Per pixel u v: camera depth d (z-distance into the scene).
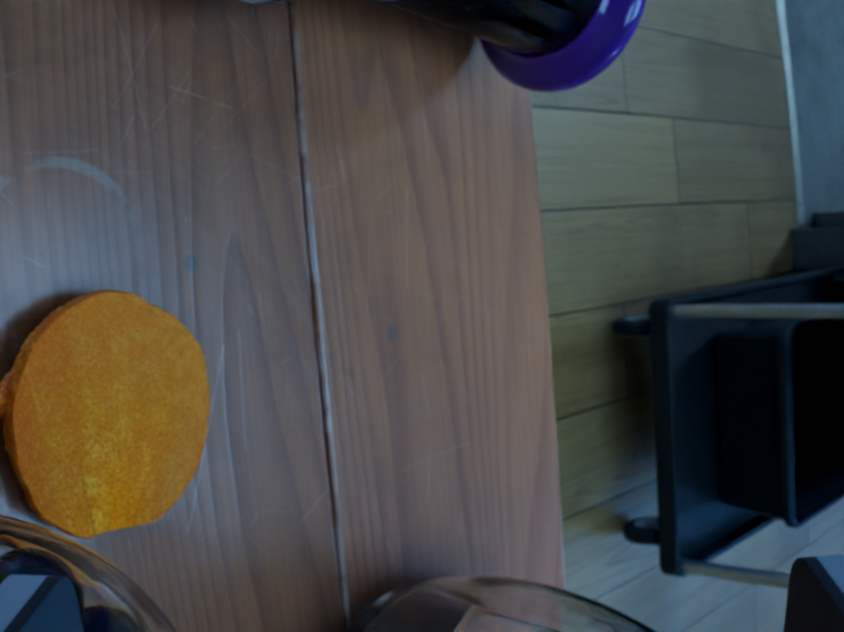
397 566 0.474
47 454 0.333
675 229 2.051
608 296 1.884
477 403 0.511
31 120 0.343
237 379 0.410
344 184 0.448
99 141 0.363
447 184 0.494
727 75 2.219
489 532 0.519
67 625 0.113
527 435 0.539
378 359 0.464
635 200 1.946
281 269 0.425
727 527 1.956
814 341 2.196
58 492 0.337
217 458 0.403
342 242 0.448
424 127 0.482
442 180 0.491
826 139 2.622
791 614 0.113
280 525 0.426
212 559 0.401
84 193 0.360
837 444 2.191
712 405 1.898
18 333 0.343
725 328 1.930
